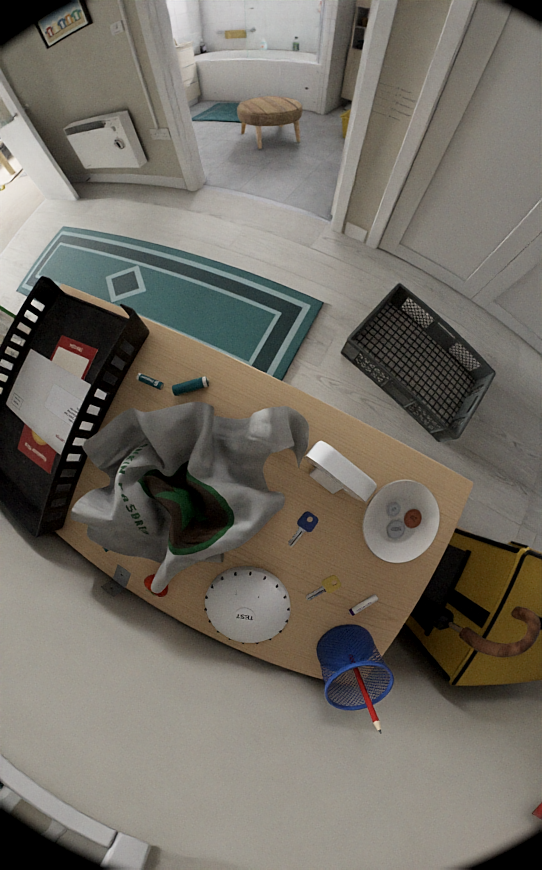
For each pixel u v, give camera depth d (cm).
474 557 48.1
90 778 5.6
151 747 12.2
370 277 128.6
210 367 38.1
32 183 145.9
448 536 35.7
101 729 11.3
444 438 113.3
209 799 8.5
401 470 36.8
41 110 55.1
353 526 35.7
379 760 17.3
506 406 121.8
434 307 127.5
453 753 17.5
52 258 128.6
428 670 44.3
